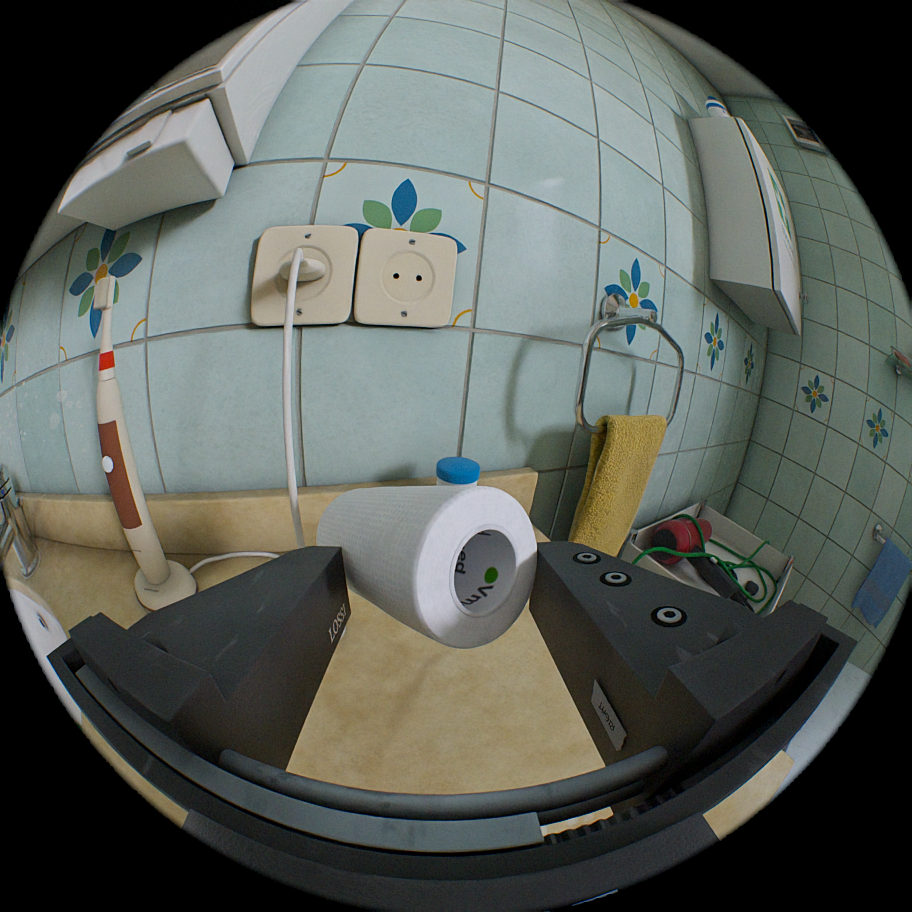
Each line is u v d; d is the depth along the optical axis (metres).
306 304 0.217
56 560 0.101
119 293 0.134
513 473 0.349
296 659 0.053
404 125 0.185
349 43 0.098
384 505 0.093
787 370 0.599
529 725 0.141
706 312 0.440
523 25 0.117
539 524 0.418
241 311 0.203
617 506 0.353
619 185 0.287
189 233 0.152
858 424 0.339
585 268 0.313
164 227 0.135
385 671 0.175
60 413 0.121
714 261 0.394
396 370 0.276
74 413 0.135
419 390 0.290
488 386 0.317
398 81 0.154
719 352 0.499
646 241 0.333
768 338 0.648
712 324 0.459
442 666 0.185
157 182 0.075
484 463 0.346
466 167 0.225
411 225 0.233
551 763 0.112
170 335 0.180
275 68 0.068
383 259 0.227
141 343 0.166
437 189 0.226
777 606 0.580
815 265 0.369
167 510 0.205
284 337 0.137
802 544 0.539
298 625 0.058
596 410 0.389
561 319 0.323
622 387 0.396
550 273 0.299
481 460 0.344
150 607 0.143
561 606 0.072
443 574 0.072
